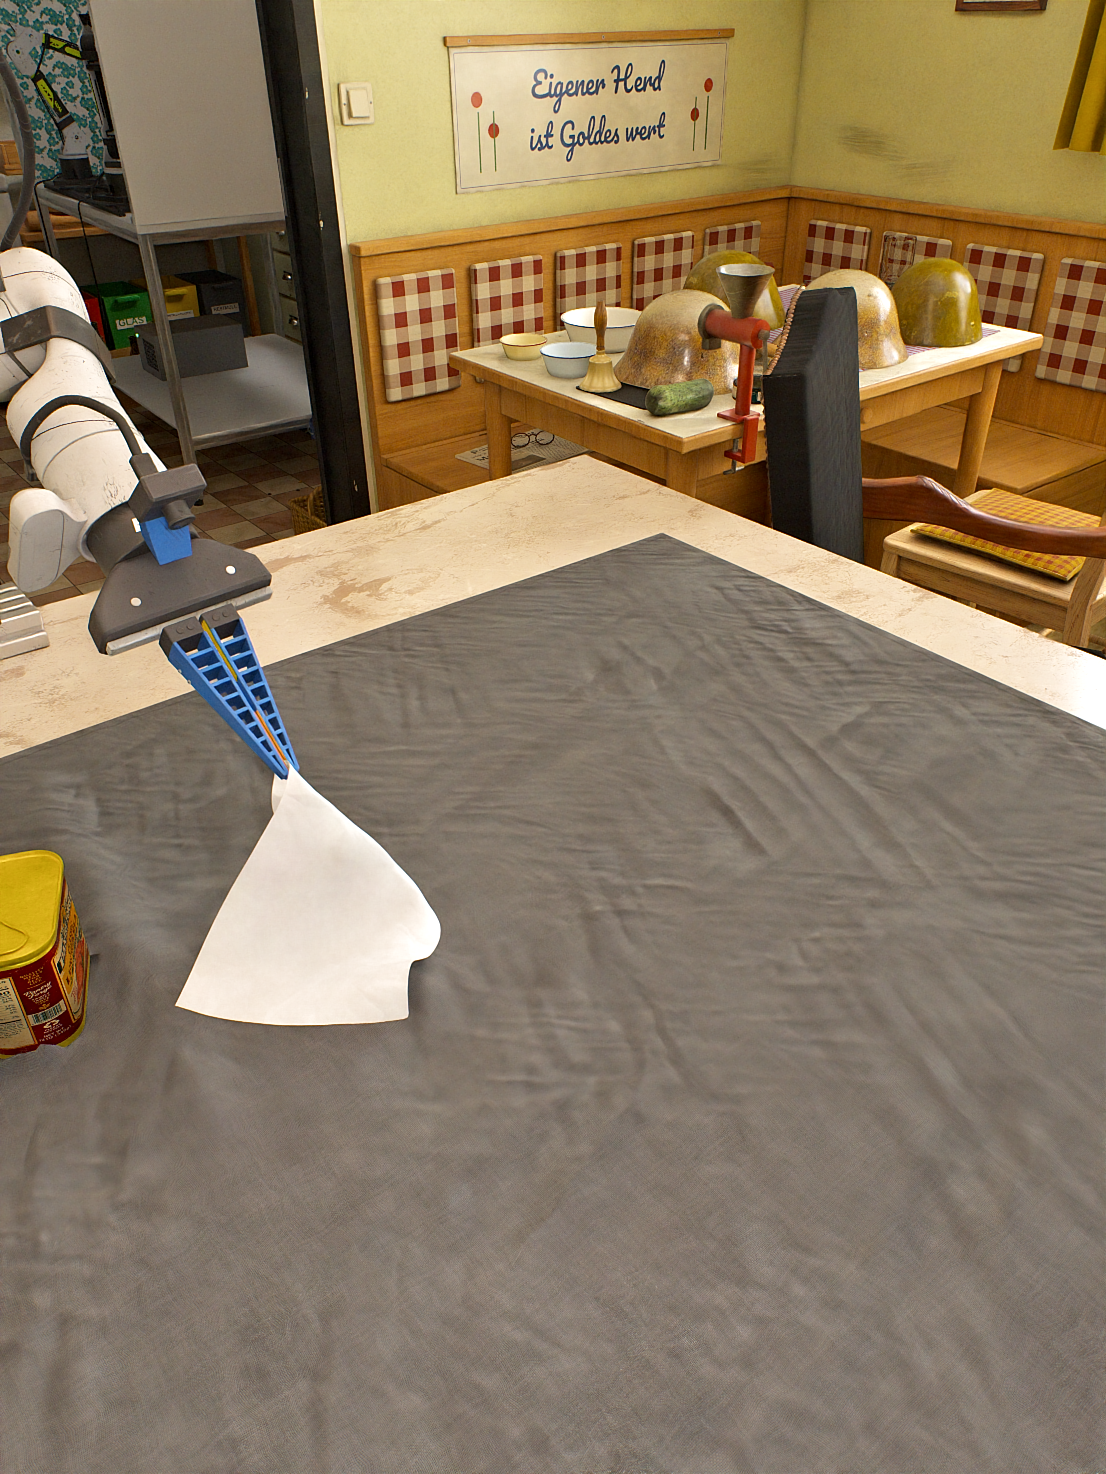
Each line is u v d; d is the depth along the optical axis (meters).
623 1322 0.546
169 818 0.888
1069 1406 0.514
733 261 2.508
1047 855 0.842
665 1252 0.576
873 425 2.350
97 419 0.713
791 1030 0.700
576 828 0.873
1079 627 2.084
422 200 2.677
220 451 4.183
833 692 1.044
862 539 1.936
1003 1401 0.516
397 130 2.569
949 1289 0.560
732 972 0.742
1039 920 0.783
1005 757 0.952
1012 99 2.791
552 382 2.221
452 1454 0.498
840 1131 0.637
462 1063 0.679
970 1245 0.579
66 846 0.842
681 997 0.723
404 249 2.641
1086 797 0.903
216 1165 0.619
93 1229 0.590
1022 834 0.863
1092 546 1.877
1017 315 2.898
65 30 3.889
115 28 3.003
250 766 0.948
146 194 3.214
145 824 0.882
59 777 0.935
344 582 1.254
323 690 1.053
